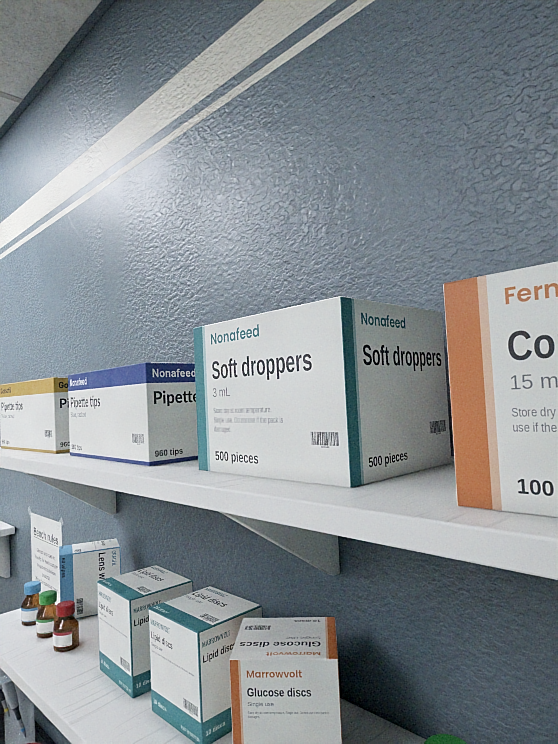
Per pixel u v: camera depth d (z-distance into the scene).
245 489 0.423
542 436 0.292
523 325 0.299
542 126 0.508
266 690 0.529
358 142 0.667
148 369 0.611
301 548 0.639
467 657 0.562
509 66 0.531
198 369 0.549
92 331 1.212
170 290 0.978
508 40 0.532
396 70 0.627
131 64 1.084
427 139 0.597
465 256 0.564
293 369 0.450
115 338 1.132
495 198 0.541
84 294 1.243
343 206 0.684
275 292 0.775
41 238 1.439
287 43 0.758
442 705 0.583
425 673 0.598
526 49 0.519
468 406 0.321
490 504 0.312
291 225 0.752
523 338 0.299
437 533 0.293
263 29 0.795
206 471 0.540
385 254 0.637
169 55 0.981
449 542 0.288
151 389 0.612
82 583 0.982
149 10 1.033
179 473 0.535
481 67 0.552
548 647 0.504
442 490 0.381
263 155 0.795
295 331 0.448
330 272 0.700
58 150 1.355
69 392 0.782
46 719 1.408
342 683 0.684
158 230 1.008
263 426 0.477
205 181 0.900
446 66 0.580
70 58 1.302
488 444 0.313
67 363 1.313
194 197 0.923
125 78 1.102
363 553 0.660
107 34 1.161
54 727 1.369
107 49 1.161
